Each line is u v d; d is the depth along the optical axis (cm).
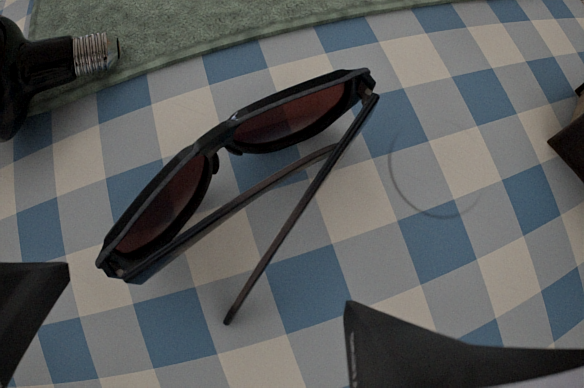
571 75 22.5
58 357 16.2
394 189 19.5
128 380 16.2
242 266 18.2
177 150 19.8
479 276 18.3
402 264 18.4
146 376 16.3
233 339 17.1
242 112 15.9
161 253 14.1
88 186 19.1
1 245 17.8
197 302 17.6
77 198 18.8
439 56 22.1
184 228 18.6
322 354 17.1
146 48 21.2
